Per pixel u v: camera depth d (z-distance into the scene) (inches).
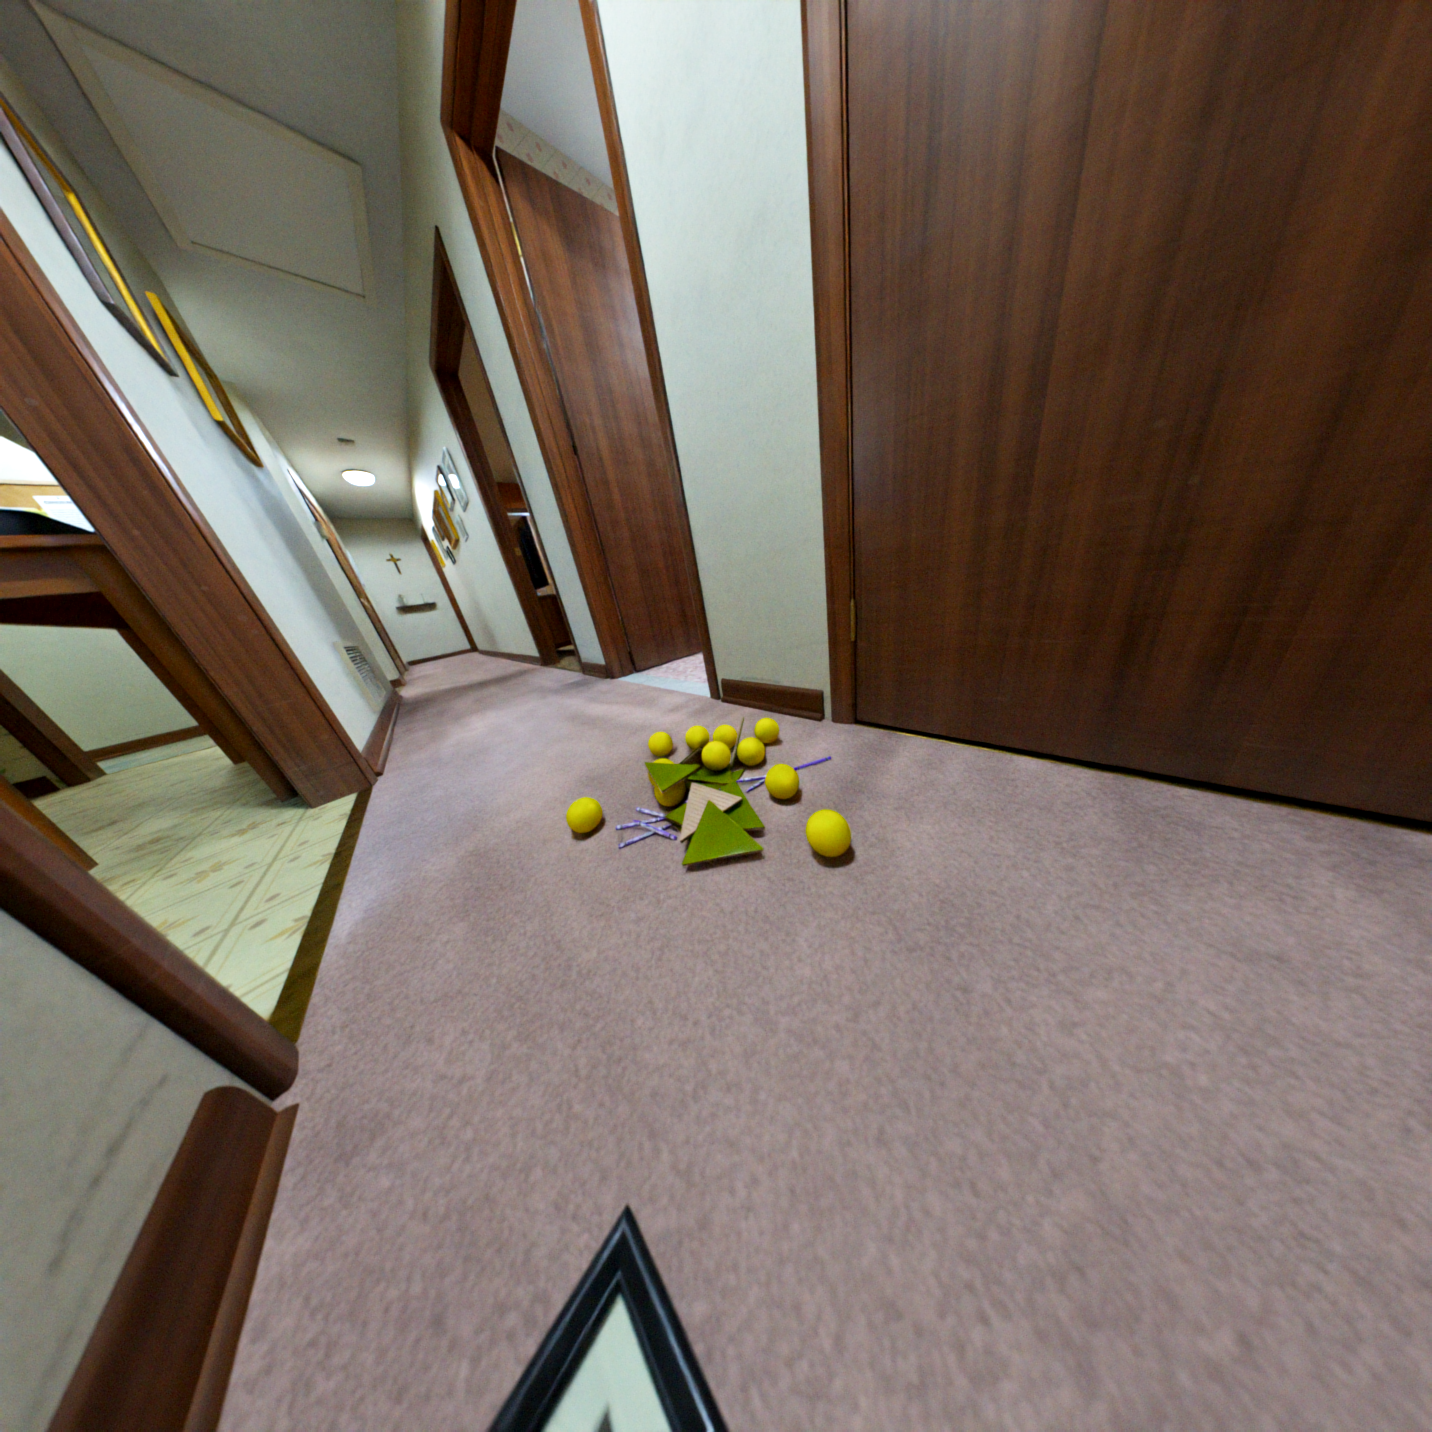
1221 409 14.15
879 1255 7.69
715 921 16.06
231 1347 7.95
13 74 41.85
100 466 25.80
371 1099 11.96
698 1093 10.68
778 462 28.77
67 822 46.07
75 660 84.00
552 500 62.64
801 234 22.00
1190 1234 7.31
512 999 14.32
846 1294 7.35
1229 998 10.62
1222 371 13.85
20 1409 5.97
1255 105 11.74
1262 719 16.22
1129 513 16.79
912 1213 8.11
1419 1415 5.61
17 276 22.95
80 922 9.34
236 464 52.85
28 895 8.73
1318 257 11.90
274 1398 7.36
